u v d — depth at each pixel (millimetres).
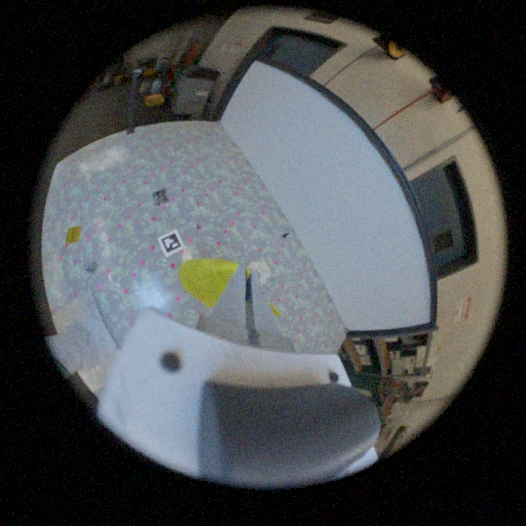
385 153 312
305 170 597
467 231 358
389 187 376
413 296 412
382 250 488
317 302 724
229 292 86
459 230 447
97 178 268
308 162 567
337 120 381
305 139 518
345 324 787
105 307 225
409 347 950
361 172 431
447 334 495
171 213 463
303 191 656
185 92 1045
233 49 684
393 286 488
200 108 1516
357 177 452
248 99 563
